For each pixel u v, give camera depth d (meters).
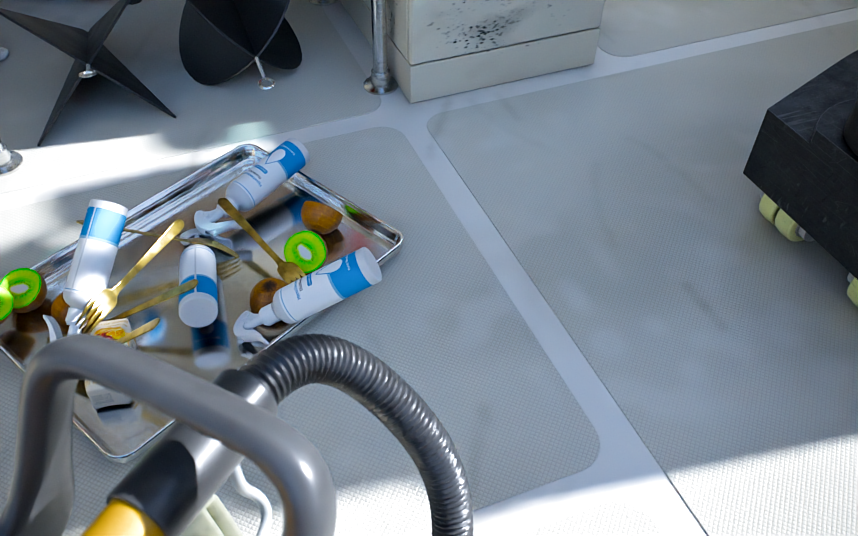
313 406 0.875
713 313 0.975
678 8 1.537
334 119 1.267
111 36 1.453
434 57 1.254
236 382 0.441
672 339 0.945
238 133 1.239
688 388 0.894
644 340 0.944
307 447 0.369
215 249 1.051
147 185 1.147
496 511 0.788
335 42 1.440
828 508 0.790
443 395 0.886
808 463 0.826
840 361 0.922
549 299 0.990
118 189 1.140
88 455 0.830
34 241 1.062
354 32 1.469
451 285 1.007
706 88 1.335
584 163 1.188
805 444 0.843
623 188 1.146
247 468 0.820
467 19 1.229
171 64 1.384
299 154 1.101
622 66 1.387
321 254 1.000
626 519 0.781
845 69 1.059
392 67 1.340
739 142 1.227
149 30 1.469
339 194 1.134
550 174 1.168
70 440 0.449
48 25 1.256
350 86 1.336
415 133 1.243
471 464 0.824
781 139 0.983
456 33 1.239
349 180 1.157
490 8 1.231
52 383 0.413
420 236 1.072
